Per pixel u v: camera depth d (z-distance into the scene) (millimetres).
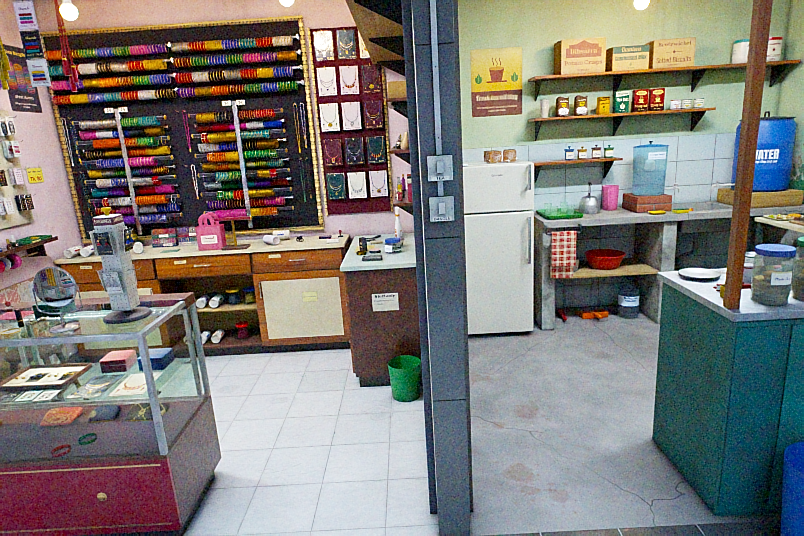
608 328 4043
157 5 3668
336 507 2262
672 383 2367
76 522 2061
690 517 2083
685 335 2229
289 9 3677
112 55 3670
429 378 2030
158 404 1950
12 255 3237
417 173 1831
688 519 2073
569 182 4285
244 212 3892
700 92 4110
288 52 3660
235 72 3685
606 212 4083
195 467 2236
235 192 3858
